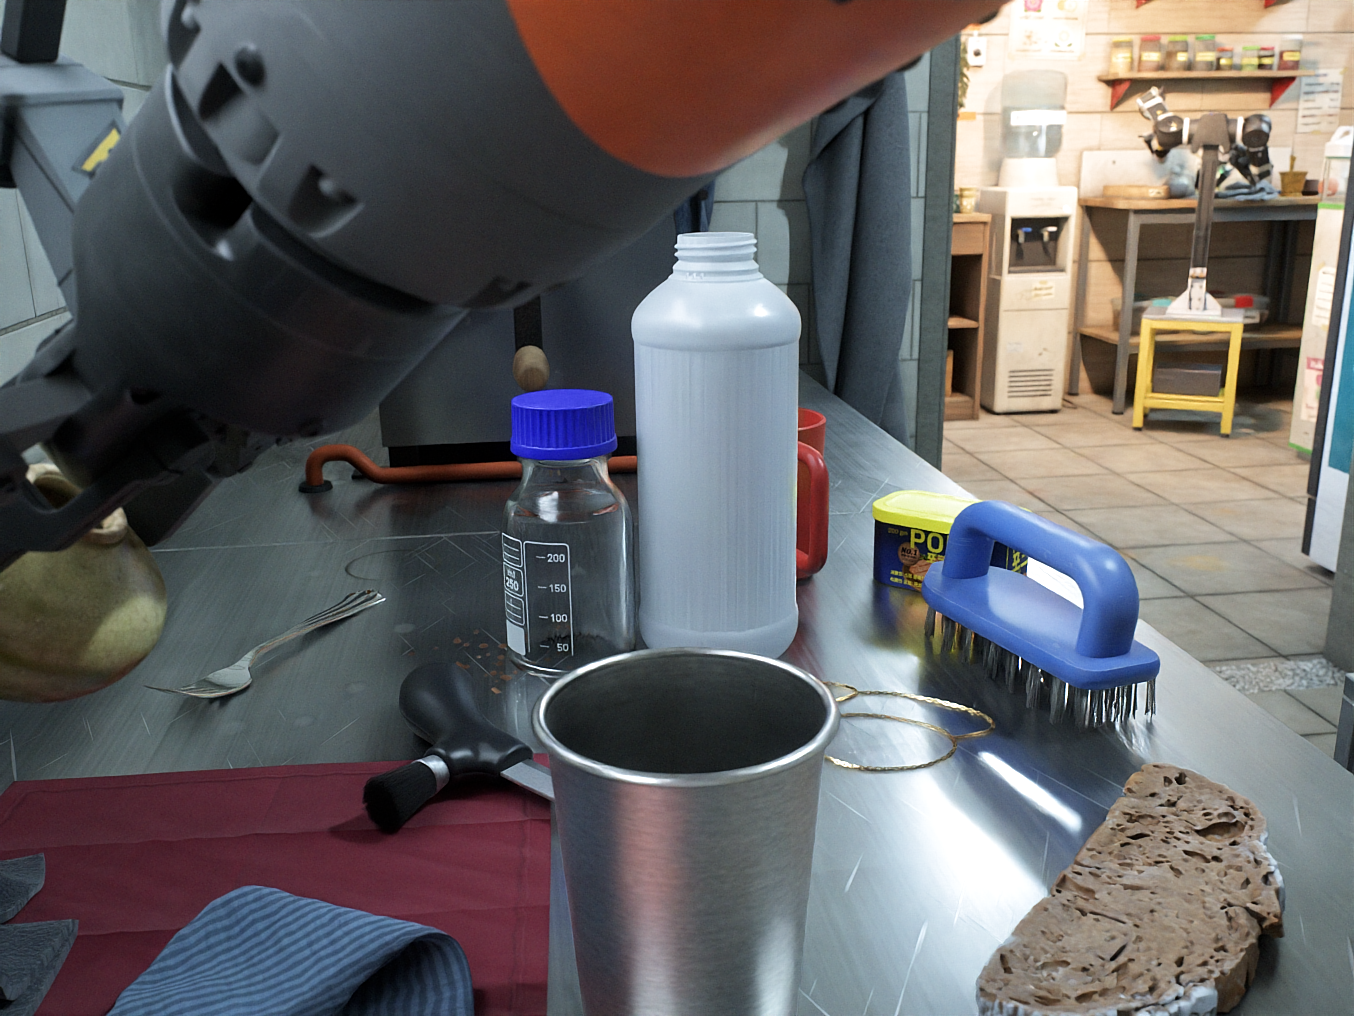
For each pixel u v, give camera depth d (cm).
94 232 24.1
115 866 47.8
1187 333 543.9
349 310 23.5
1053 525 60.7
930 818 50.5
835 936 43.0
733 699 39.1
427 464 109.0
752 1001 34.5
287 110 19.7
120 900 45.6
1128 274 517.1
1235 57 546.4
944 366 235.1
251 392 24.7
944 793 52.4
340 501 97.8
